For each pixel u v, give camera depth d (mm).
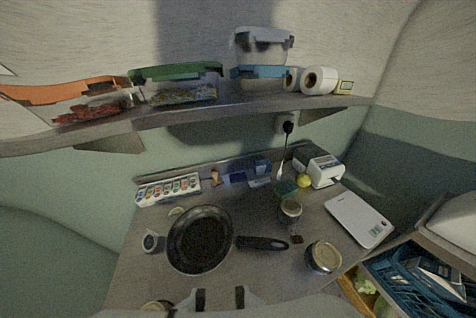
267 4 285
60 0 179
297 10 309
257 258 297
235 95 337
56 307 390
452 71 358
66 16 188
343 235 324
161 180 493
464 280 352
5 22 180
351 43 414
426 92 419
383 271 390
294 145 633
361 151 802
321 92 292
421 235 265
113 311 60
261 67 239
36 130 263
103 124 159
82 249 524
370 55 470
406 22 418
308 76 294
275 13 303
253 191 494
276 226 368
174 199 471
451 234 251
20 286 343
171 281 254
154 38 263
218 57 336
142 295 223
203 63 194
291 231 351
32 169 308
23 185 324
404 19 407
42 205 383
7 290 329
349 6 328
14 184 315
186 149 476
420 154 484
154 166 472
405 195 571
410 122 502
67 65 223
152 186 478
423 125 453
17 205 353
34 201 364
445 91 376
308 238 330
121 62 266
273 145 610
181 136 440
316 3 306
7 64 199
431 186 456
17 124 245
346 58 449
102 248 648
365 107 673
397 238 329
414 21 402
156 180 486
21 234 356
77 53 219
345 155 928
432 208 340
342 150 866
